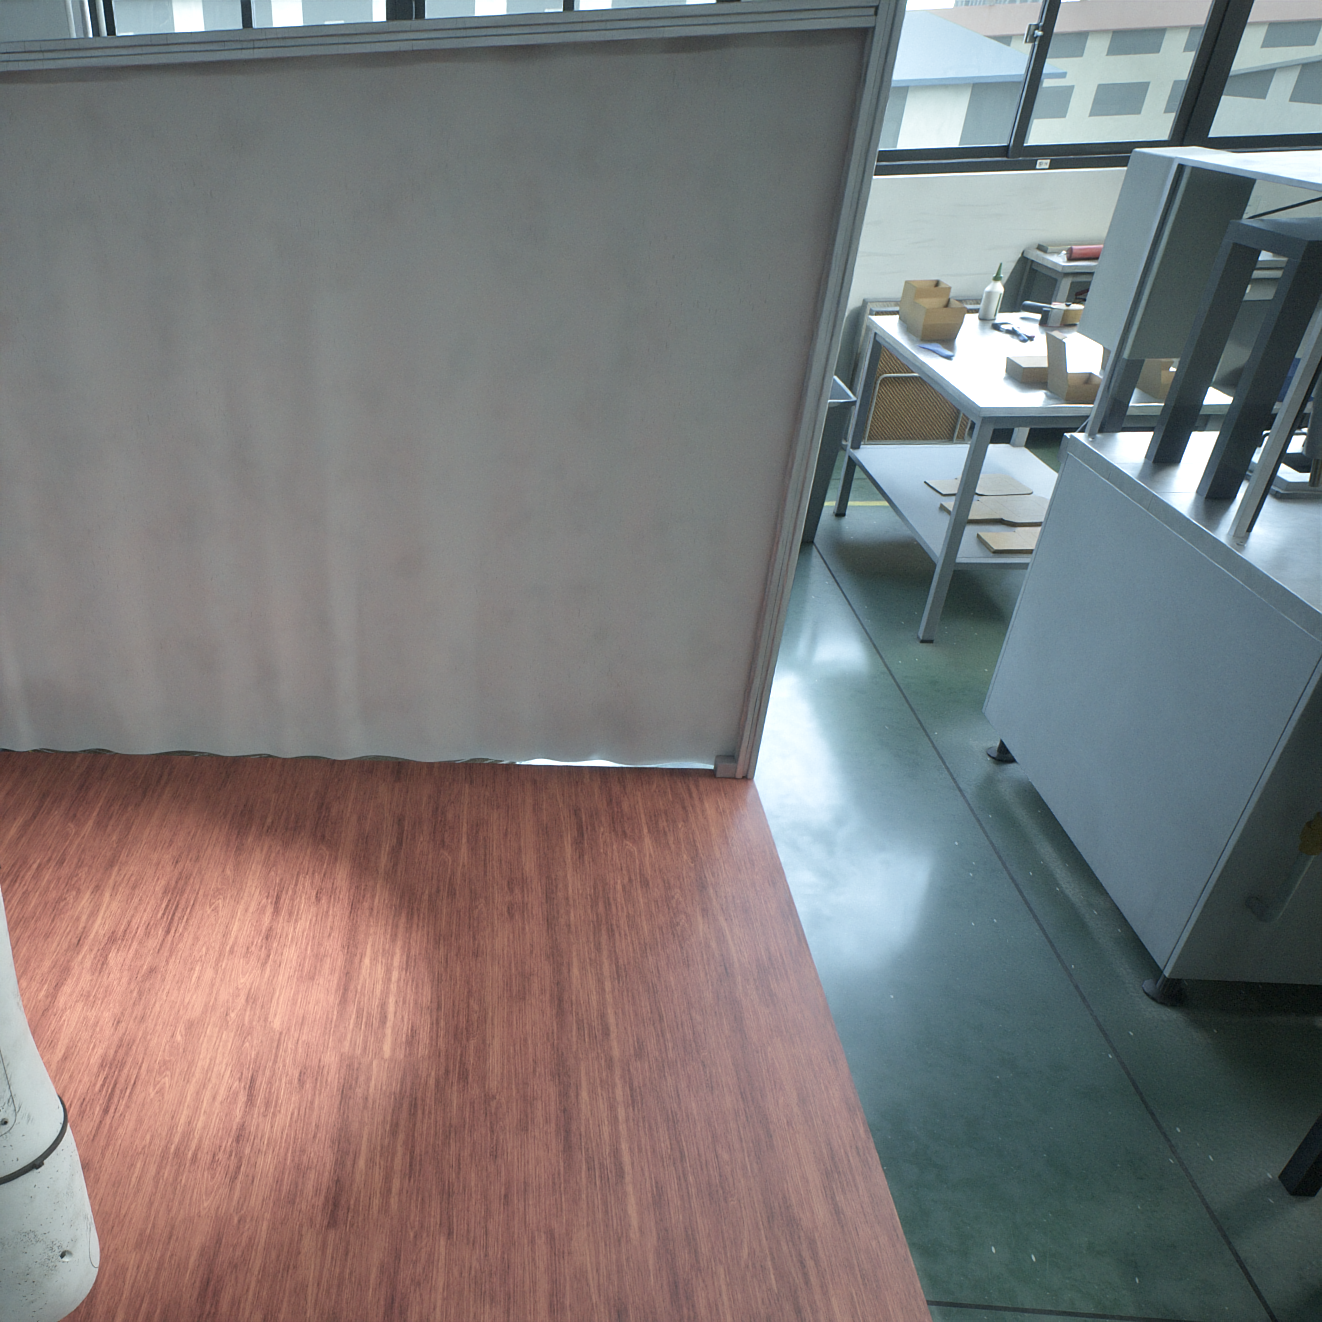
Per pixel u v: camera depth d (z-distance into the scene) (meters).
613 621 1.747
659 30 1.281
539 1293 1.099
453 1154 1.240
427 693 1.837
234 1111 1.304
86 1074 1.361
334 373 1.573
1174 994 2.377
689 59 1.326
